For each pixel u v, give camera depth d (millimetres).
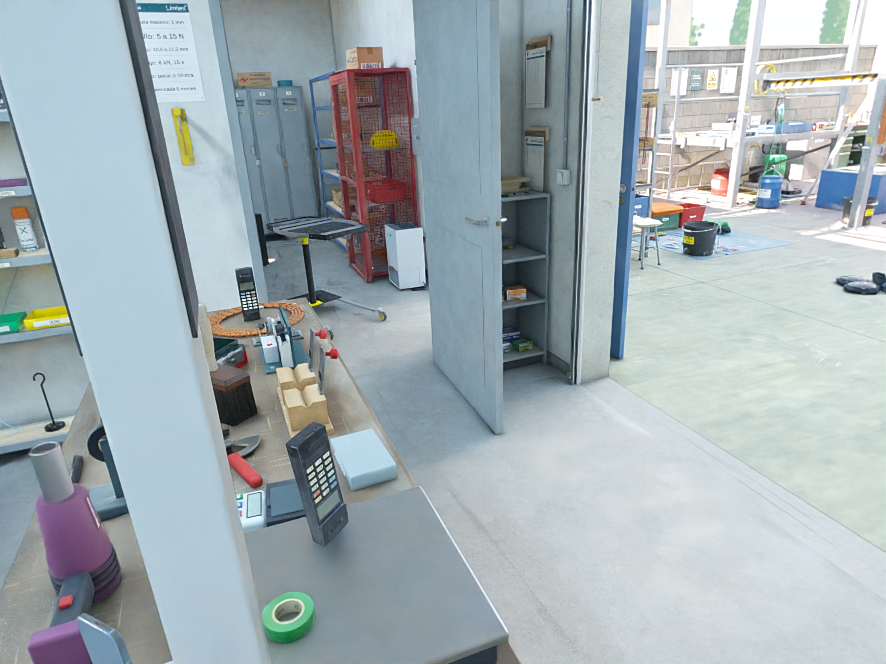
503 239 3598
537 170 3343
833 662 1668
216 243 3077
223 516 341
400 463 1149
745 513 2275
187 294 302
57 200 261
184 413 313
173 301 292
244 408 1331
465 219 2647
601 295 3236
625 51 2811
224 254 3109
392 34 5368
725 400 3119
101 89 253
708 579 1975
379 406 3237
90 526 827
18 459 2894
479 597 740
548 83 3143
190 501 330
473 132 2542
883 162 11126
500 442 2835
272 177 7298
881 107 6228
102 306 281
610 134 2928
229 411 1302
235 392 1304
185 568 343
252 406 1351
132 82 257
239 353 1600
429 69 2939
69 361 3003
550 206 3339
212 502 335
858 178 6568
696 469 2557
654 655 1715
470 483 2539
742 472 2522
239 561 356
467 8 2394
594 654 1728
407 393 3369
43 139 252
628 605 1889
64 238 266
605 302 3262
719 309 4437
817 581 1945
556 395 3261
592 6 2678
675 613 1851
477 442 2845
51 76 246
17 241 2754
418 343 4078
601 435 2852
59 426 2929
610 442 2790
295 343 1755
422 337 4181
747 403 3078
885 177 7260
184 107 2824
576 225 3053
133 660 756
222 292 3169
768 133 8415
